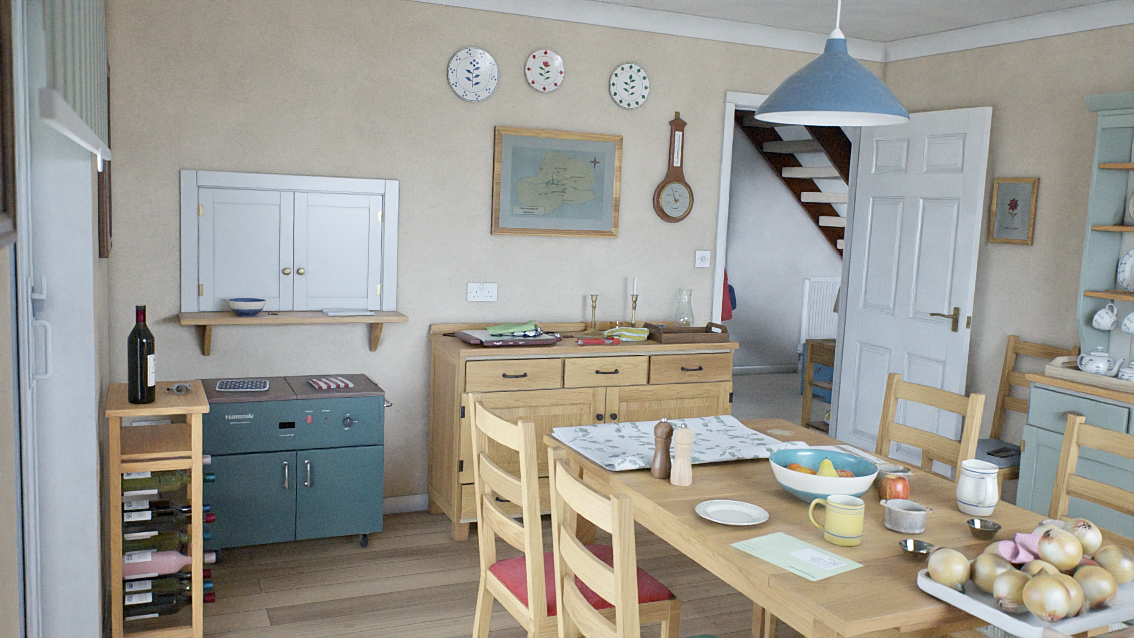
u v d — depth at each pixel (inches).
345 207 162.87
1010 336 174.61
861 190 205.41
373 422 150.95
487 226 173.45
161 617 127.17
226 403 141.31
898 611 68.78
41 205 97.90
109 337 150.00
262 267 158.54
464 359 156.25
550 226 178.09
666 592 99.56
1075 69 164.05
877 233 200.94
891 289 197.26
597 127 179.90
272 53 154.43
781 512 90.06
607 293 185.40
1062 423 146.40
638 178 184.90
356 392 149.04
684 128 187.65
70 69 45.63
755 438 116.26
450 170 169.22
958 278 180.00
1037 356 170.40
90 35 65.76
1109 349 157.46
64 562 103.22
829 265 341.89
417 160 166.54
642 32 181.17
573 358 163.71
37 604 100.86
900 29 186.81
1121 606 68.37
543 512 166.00
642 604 97.59
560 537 81.53
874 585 73.39
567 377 163.69
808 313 337.14
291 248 159.76
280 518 146.15
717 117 190.42
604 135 179.82
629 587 69.28
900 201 195.00
